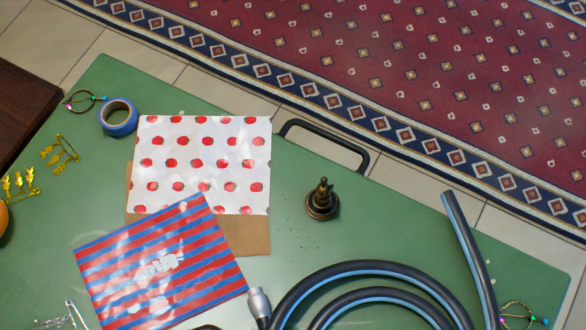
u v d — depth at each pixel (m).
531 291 0.697
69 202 0.761
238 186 0.762
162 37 1.551
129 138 0.799
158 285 0.710
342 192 0.759
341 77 1.489
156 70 1.521
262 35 1.551
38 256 0.731
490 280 0.690
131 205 0.754
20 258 0.730
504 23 1.554
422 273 0.693
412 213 0.744
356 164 1.395
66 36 1.578
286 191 0.761
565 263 1.278
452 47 1.522
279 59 1.515
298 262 0.721
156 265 0.720
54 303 0.704
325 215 0.735
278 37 1.547
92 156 0.789
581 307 1.234
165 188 0.764
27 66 1.541
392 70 1.495
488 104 1.448
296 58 1.517
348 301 0.681
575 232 1.296
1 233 0.723
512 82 1.474
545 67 1.492
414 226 0.737
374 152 1.407
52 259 0.729
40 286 0.713
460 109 1.443
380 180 1.376
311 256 0.724
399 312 0.692
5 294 0.709
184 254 0.725
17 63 1.546
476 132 1.416
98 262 0.723
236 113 1.461
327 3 1.591
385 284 0.707
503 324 0.677
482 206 1.342
